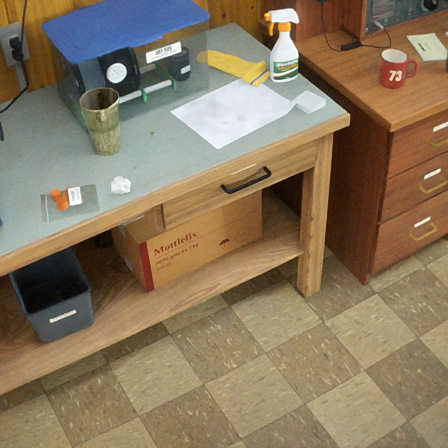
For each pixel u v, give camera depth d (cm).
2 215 167.4
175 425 208.8
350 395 213.3
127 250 217.3
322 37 221.1
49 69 204.1
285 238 232.2
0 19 185.1
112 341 206.4
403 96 196.6
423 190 218.0
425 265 249.3
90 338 206.7
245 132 185.4
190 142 183.6
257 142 182.4
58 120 193.7
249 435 205.3
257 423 208.1
